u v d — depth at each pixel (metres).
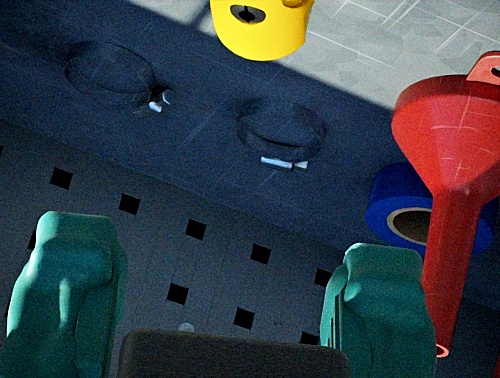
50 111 0.715
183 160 0.728
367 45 0.595
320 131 0.656
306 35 0.599
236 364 0.190
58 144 0.742
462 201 0.597
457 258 0.587
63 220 0.270
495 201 0.680
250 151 0.702
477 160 0.597
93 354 0.247
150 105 0.661
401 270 0.268
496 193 0.609
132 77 0.665
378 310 0.265
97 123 0.714
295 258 0.768
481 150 0.596
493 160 0.598
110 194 0.742
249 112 0.653
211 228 0.756
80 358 0.246
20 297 0.261
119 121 0.707
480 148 0.596
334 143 0.675
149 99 0.658
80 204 0.734
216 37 0.617
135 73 0.642
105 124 0.713
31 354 0.247
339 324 0.264
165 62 0.646
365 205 0.725
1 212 0.717
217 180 0.739
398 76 0.610
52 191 0.731
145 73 0.647
